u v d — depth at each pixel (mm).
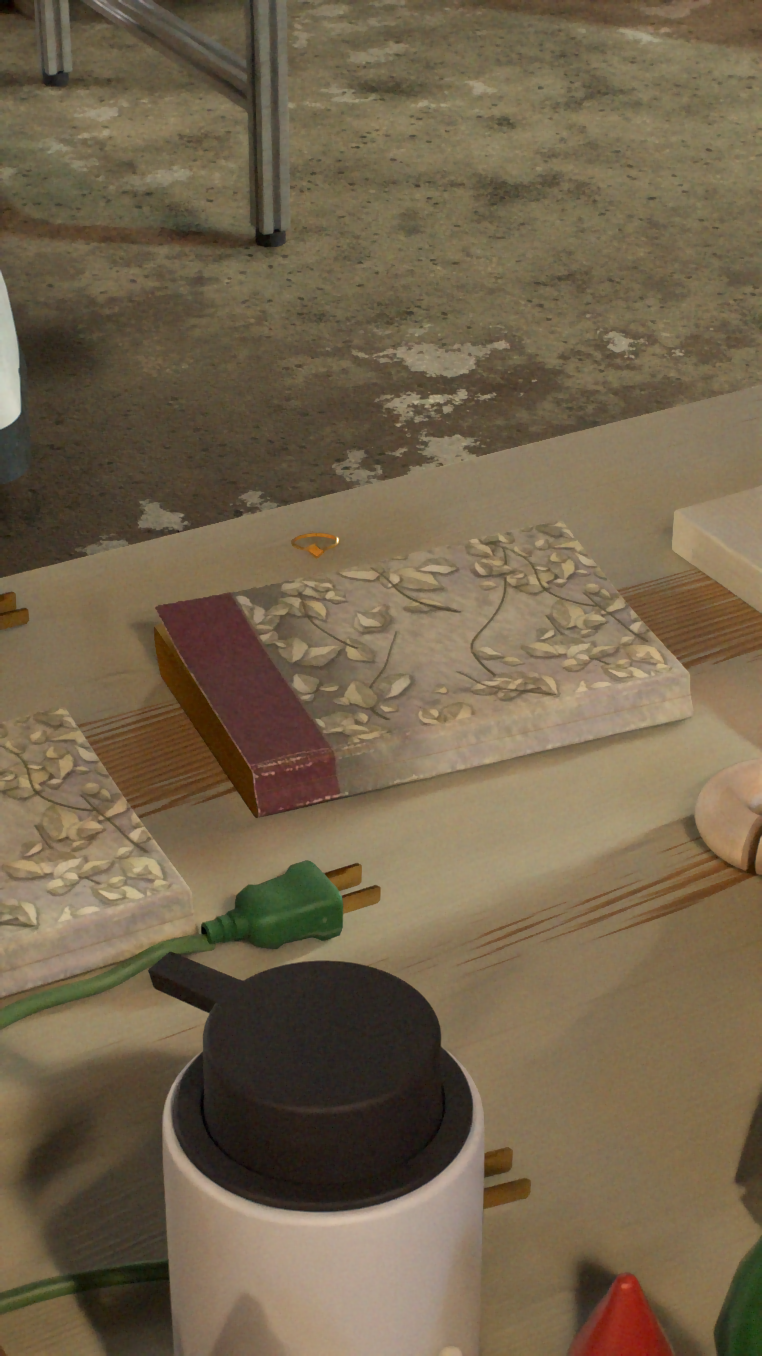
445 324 3355
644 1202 745
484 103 4073
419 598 990
